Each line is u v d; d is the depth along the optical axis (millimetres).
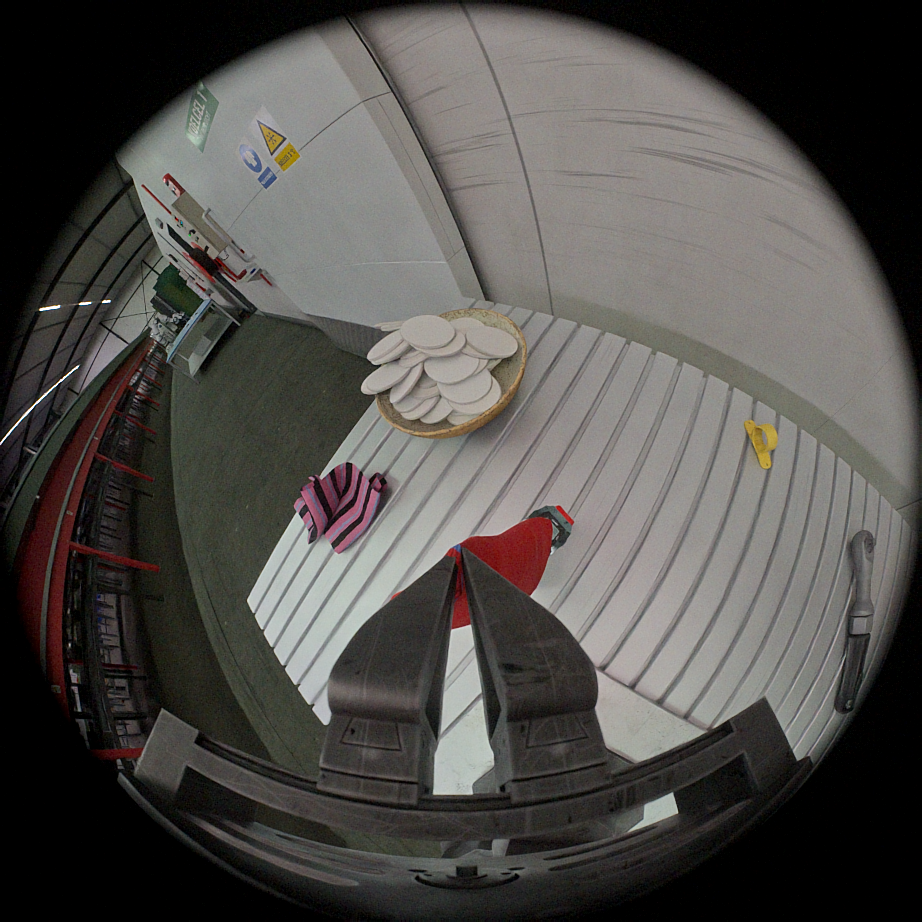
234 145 345
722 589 227
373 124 273
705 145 135
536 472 360
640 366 358
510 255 589
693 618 230
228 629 1458
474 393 335
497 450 403
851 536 149
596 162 270
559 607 293
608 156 249
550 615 65
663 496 302
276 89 175
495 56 140
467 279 669
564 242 470
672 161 193
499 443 404
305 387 2017
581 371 402
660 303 450
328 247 767
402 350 334
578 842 105
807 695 112
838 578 146
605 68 104
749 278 261
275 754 1002
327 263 879
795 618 166
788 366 310
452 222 532
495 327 392
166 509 2571
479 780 215
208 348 3555
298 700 1110
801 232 126
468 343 339
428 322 342
